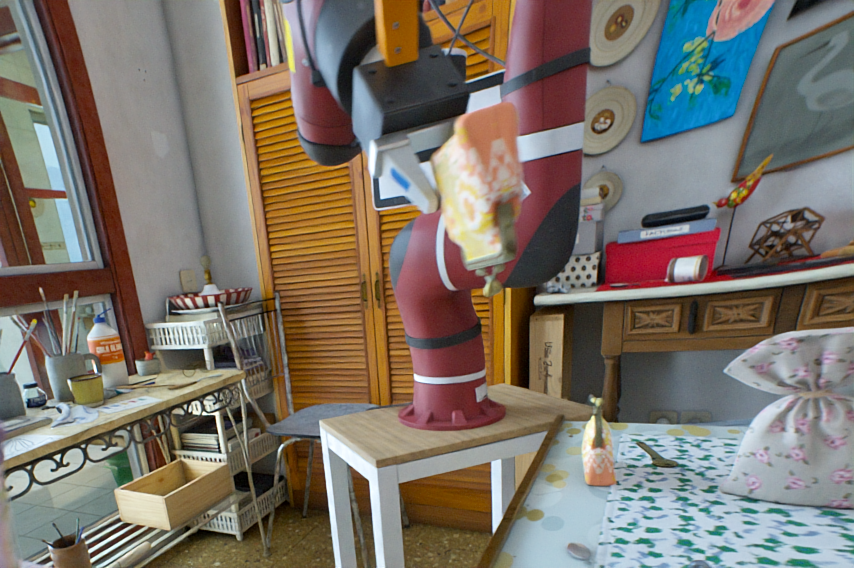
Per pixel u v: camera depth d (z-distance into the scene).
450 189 0.366
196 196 2.274
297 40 0.523
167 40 2.112
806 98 1.701
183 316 2.076
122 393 1.717
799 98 1.704
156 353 2.088
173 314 2.202
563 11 0.743
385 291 1.947
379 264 1.916
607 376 1.807
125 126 1.963
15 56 4.047
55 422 1.407
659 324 1.687
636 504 0.657
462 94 0.410
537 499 0.697
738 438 0.813
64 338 1.618
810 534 0.571
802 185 1.746
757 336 1.603
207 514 2.286
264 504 2.318
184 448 2.299
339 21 0.443
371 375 2.066
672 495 0.669
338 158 0.616
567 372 2.078
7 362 3.784
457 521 2.099
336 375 2.147
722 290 1.553
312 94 0.562
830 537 0.565
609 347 1.767
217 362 2.282
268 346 2.238
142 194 2.040
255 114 1.958
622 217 1.931
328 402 2.194
